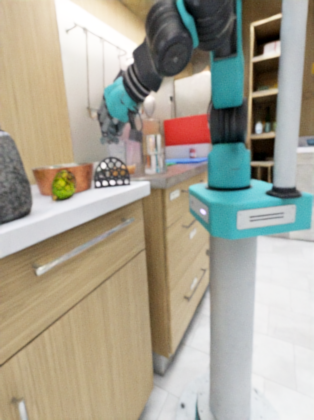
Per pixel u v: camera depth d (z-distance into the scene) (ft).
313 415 3.276
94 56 4.391
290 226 1.872
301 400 3.474
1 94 2.986
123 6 5.115
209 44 1.218
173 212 3.536
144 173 3.565
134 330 2.805
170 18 1.119
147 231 3.531
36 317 1.621
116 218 2.377
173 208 3.529
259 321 5.050
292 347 4.361
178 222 3.739
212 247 2.490
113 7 4.822
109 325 2.363
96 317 2.180
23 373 1.556
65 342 1.863
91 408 2.182
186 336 4.810
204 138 6.126
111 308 2.378
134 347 2.825
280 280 6.440
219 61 1.873
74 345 1.951
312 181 8.041
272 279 6.516
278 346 4.406
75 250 1.747
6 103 3.045
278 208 1.820
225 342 2.551
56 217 1.655
